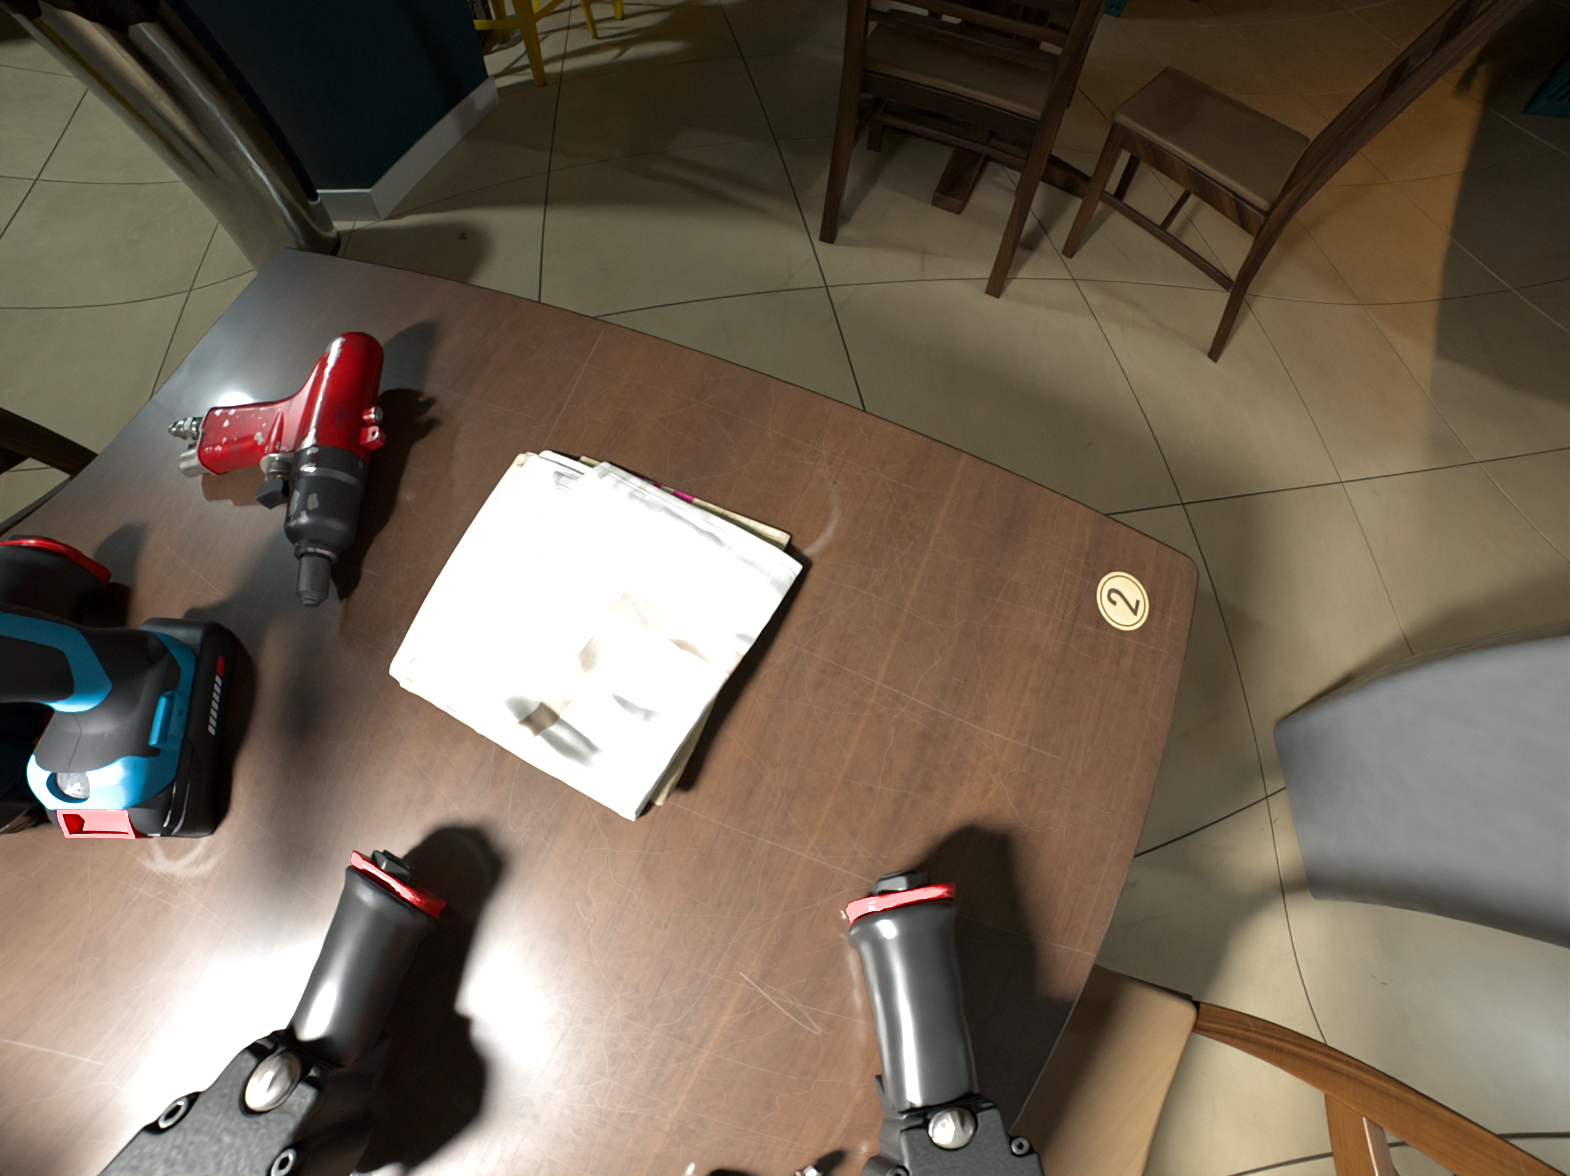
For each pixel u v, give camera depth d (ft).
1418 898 2.493
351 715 1.090
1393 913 3.125
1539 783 2.044
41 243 5.049
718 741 1.104
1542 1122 2.807
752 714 1.121
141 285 4.885
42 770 0.812
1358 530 4.156
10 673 0.715
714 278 4.679
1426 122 6.577
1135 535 1.258
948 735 1.115
